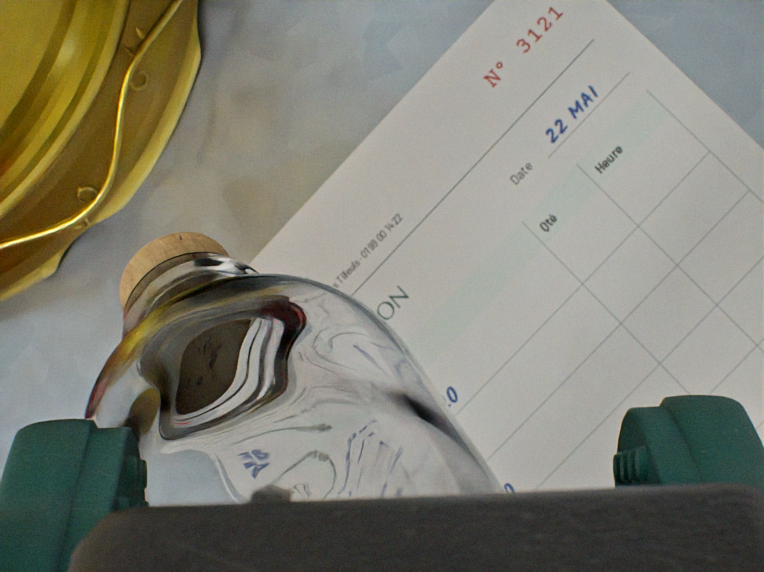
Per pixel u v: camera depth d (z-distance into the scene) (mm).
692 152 469
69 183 503
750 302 459
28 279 518
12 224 505
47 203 504
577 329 473
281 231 505
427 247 490
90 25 486
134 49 500
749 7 469
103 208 511
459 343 483
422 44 499
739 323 459
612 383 468
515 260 481
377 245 495
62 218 508
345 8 508
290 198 506
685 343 463
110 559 81
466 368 482
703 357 461
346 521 84
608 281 472
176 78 508
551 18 486
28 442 170
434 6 499
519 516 84
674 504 85
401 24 502
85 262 526
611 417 467
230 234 511
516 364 478
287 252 504
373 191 497
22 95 481
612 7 481
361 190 498
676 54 474
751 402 456
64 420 175
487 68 491
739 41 469
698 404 174
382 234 495
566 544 81
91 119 498
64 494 160
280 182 508
